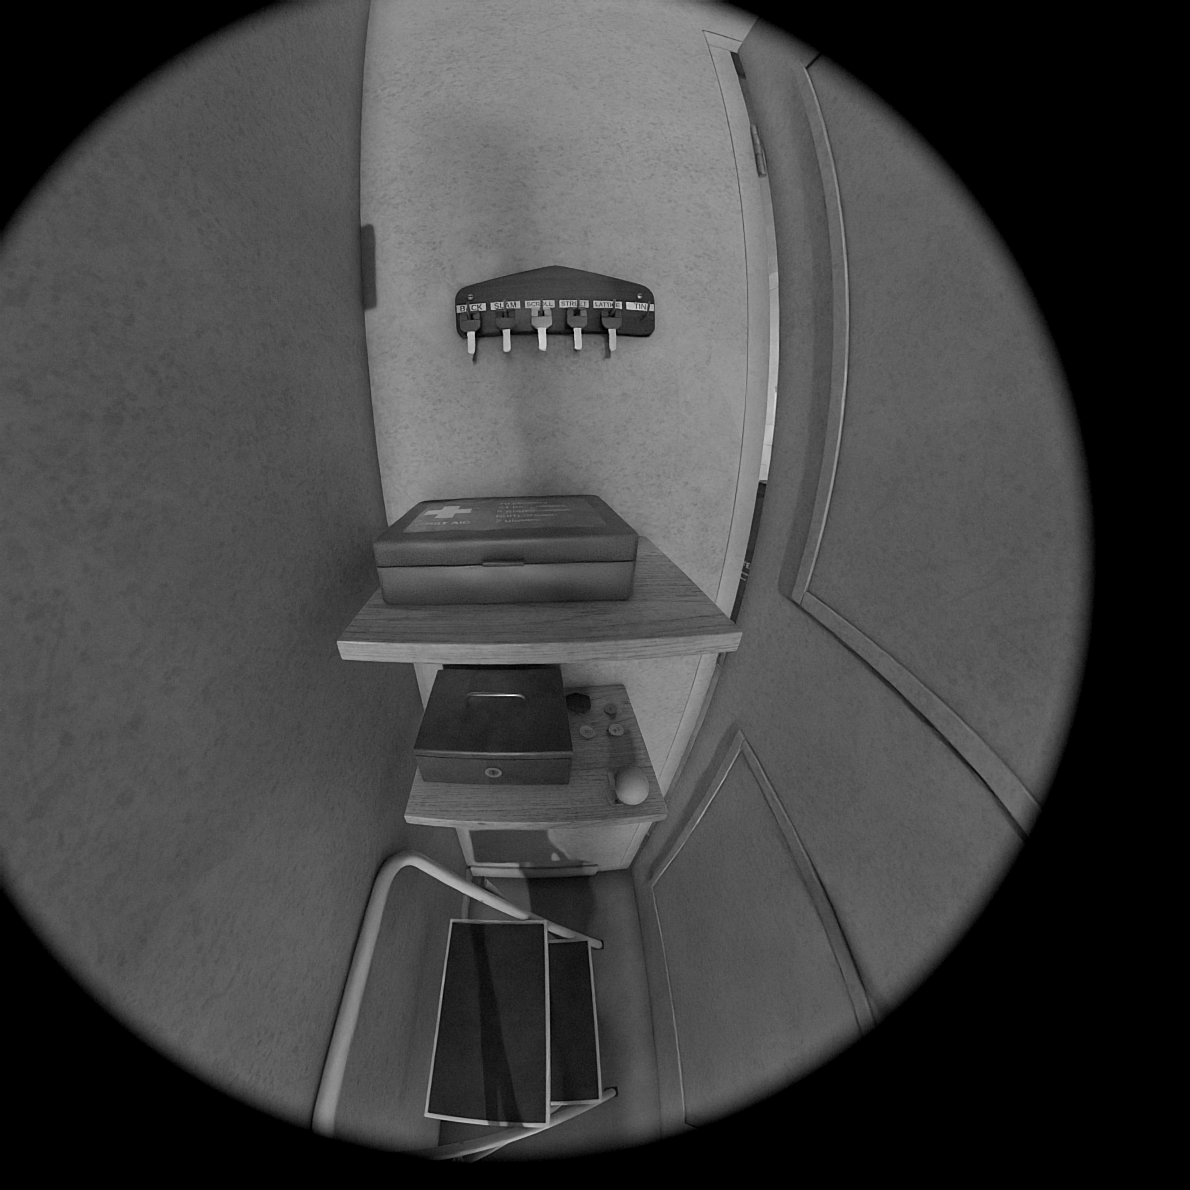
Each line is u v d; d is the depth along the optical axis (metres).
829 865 0.223
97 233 0.067
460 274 0.355
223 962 0.108
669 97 0.225
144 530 0.130
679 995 0.405
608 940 0.703
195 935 0.101
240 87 0.093
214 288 0.152
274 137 0.149
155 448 0.134
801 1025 0.133
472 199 0.314
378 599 0.329
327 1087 0.103
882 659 0.221
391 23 0.176
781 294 0.315
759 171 0.253
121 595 0.116
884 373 0.201
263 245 0.183
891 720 0.202
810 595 0.333
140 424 0.122
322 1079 0.111
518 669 0.574
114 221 0.073
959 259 0.087
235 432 0.194
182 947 0.090
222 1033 0.074
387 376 0.407
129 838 0.091
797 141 0.179
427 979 0.426
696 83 0.206
